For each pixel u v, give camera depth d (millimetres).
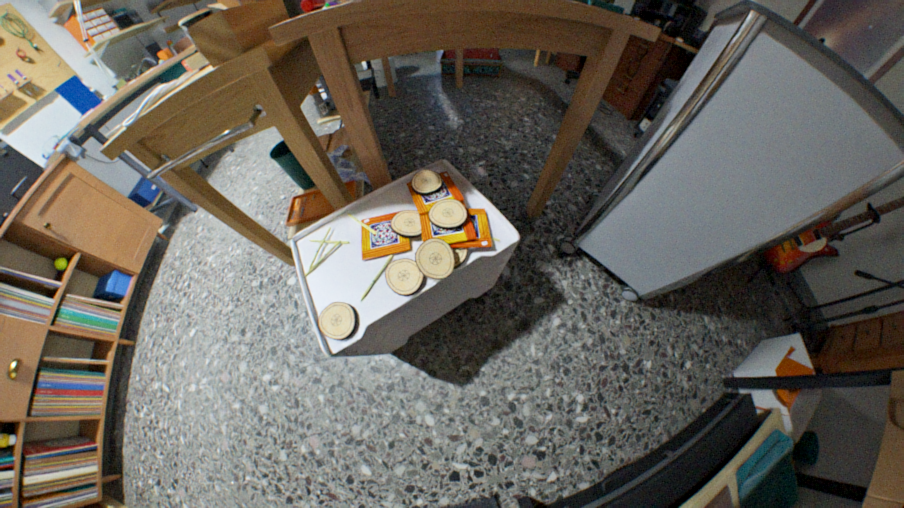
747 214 263
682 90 335
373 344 461
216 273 840
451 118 1363
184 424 484
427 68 1940
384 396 622
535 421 572
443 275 388
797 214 174
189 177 357
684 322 678
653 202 442
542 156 1156
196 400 544
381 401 614
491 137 1243
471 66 1693
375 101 1563
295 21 187
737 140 217
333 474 486
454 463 519
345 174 787
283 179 1142
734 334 615
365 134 433
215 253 899
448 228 420
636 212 499
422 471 507
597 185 1049
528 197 1003
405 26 269
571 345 683
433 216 426
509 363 668
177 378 574
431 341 710
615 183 624
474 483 486
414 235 429
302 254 436
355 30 255
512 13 268
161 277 827
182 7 832
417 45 303
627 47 1161
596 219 620
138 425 420
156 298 759
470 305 768
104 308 507
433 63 2030
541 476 483
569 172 1093
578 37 308
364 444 544
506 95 1558
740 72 153
